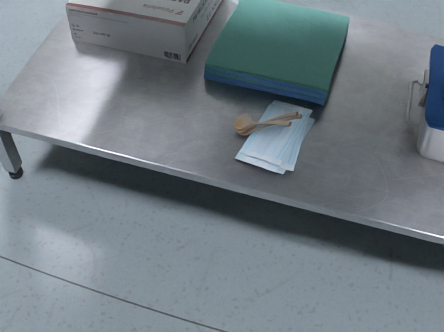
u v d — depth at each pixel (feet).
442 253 4.506
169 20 4.520
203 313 4.269
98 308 4.299
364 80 4.648
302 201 3.956
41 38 6.201
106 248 4.612
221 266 4.503
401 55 4.839
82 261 4.542
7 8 6.597
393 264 4.467
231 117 4.419
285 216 4.764
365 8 6.424
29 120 4.452
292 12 4.924
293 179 4.065
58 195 4.927
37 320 4.233
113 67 4.783
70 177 5.040
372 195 3.970
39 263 4.531
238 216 4.773
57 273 4.478
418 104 4.151
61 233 4.699
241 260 4.531
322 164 4.139
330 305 4.279
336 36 4.731
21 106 4.548
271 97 4.539
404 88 4.594
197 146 4.256
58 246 4.626
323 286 4.377
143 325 4.215
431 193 3.968
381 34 5.007
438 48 4.331
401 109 4.453
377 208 3.905
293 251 4.568
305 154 4.195
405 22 6.281
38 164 5.134
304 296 4.332
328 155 4.187
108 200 4.889
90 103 4.541
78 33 4.924
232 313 4.264
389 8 6.436
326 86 4.371
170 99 4.544
